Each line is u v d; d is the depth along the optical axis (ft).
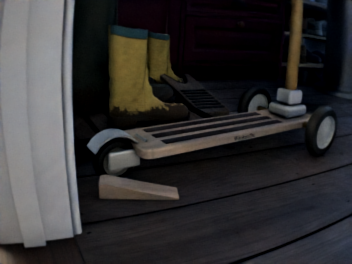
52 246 1.378
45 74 1.209
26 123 1.191
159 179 2.102
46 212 1.372
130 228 1.587
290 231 1.611
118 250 1.417
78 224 1.482
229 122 2.480
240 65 5.459
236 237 1.563
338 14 4.716
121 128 2.614
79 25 2.609
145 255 1.402
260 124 2.479
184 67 5.119
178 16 4.740
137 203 1.815
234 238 1.555
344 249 1.438
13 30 1.059
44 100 1.237
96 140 1.919
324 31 6.503
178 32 4.819
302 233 1.592
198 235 1.569
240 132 2.295
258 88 3.018
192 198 1.904
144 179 2.089
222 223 1.674
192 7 4.781
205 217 1.721
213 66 5.335
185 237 1.548
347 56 4.862
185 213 1.749
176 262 1.371
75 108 2.822
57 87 1.246
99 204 1.772
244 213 1.771
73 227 1.474
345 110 4.158
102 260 1.339
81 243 1.432
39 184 1.323
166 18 4.686
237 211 1.789
